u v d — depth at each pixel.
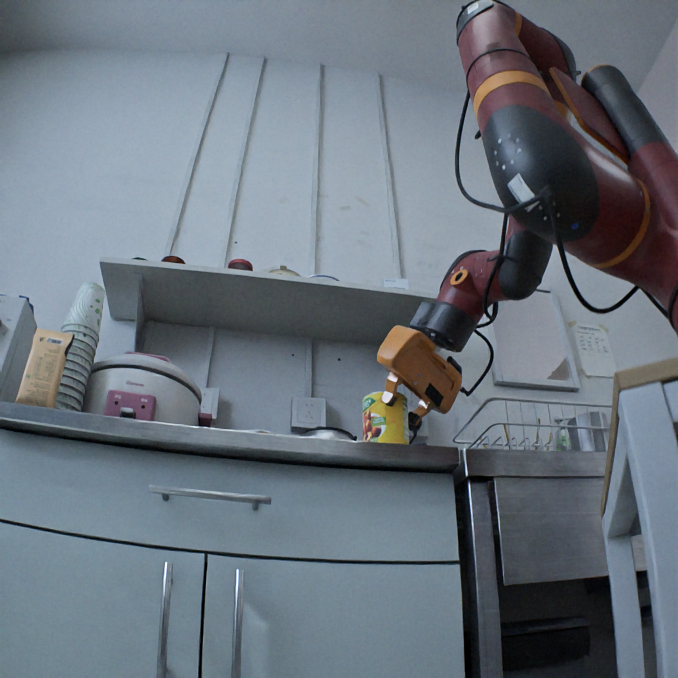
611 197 0.570
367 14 2.216
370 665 0.683
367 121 2.239
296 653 0.677
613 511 0.507
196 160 1.922
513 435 1.537
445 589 0.762
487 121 0.627
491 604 0.750
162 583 0.662
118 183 1.797
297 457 0.819
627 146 0.668
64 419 0.763
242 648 0.668
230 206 1.801
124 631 0.647
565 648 0.806
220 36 2.299
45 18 2.101
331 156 2.059
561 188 0.551
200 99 2.140
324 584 0.739
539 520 0.821
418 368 0.907
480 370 1.640
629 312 1.919
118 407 0.928
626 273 0.642
